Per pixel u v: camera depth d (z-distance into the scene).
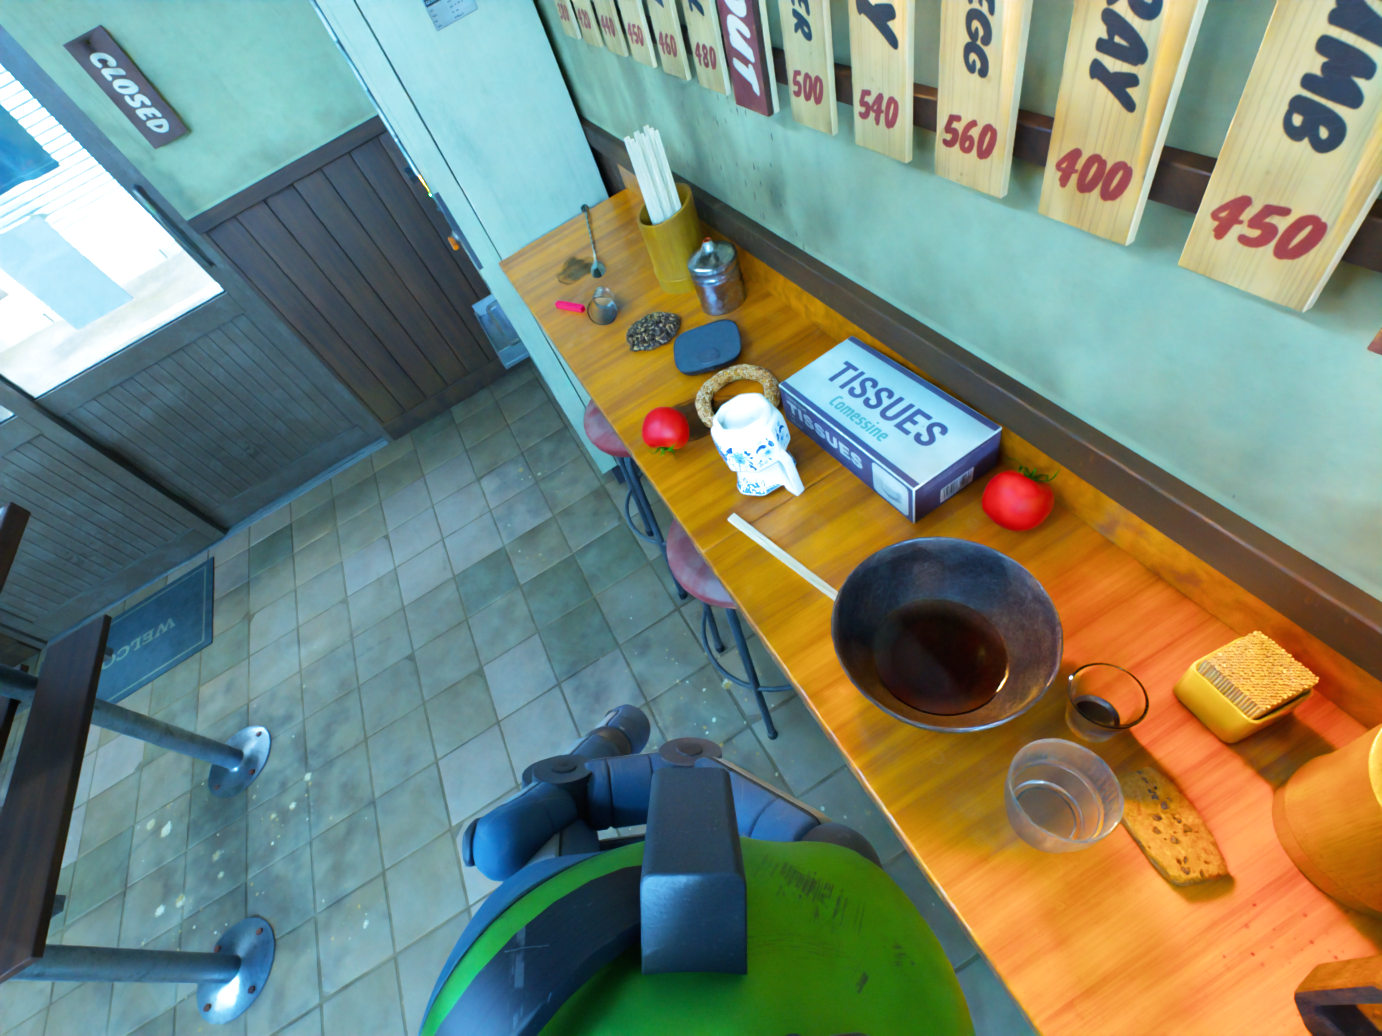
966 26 0.415
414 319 2.452
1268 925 0.410
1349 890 0.386
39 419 2.137
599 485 2.176
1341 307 0.341
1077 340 0.514
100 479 2.350
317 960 1.520
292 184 2.021
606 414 0.928
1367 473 0.375
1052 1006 0.419
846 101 0.578
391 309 2.391
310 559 2.433
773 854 0.111
